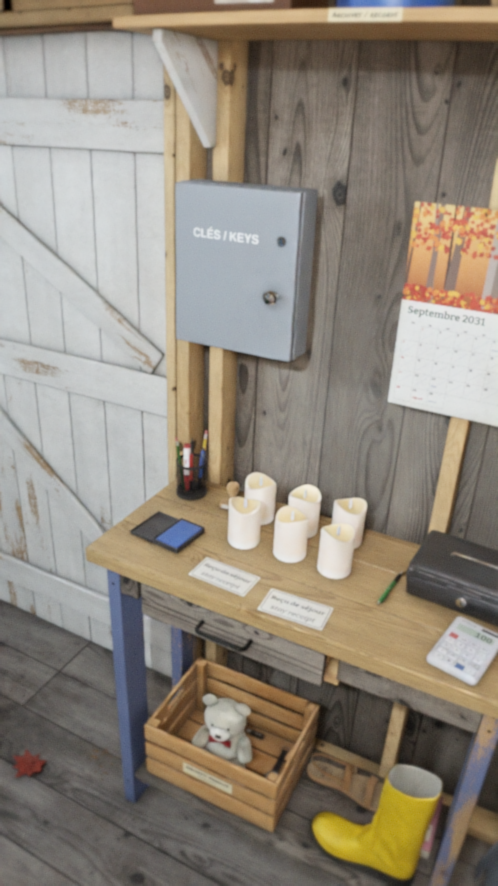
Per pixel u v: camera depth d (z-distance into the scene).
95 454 2.119
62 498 2.252
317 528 1.613
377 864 1.611
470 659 1.226
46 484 2.264
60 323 1.974
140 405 1.922
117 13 1.427
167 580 1.431
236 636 1.421
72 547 2.359
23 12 1.533
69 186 1.769
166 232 1.585
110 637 2.461
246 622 1.367
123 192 1.698
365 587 1.433
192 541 1.557
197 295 1.507
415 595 1.407
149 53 1.519
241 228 1.393
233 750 1.848
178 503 1.717
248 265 1.419
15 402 2.206
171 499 1.728
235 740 1.846
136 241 1.739
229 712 1.800
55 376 2.041
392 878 1.598
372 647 1.268
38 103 1.690
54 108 1.674
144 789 1.974
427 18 0.958
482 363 1.351
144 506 1.692
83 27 1.525
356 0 1.018
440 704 1.256
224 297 1.476
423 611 1.368
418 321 1.380
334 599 1.393
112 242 1.774
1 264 1.997
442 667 1.216
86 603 2.416
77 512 2.243
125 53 1.546
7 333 2.098
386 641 1.284
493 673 1.215
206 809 1.789
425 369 1.412
